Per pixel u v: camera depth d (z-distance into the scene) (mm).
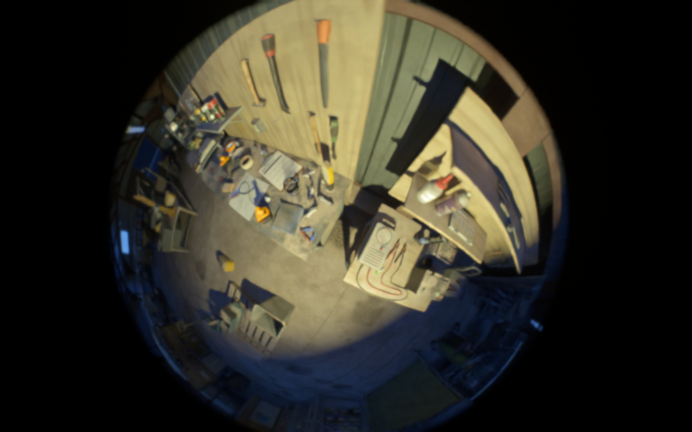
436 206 475
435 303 1518
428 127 455
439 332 1375
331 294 1590
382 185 1212
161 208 742
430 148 366
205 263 1610
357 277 927
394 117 519
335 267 1656
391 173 977
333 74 251
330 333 1471
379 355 1355
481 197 195
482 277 1049
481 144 190
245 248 1686
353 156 656
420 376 644
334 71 237
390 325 1483
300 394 934
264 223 823
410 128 528
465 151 210
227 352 1147
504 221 177
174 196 1182
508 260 374
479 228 474
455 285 928
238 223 1752
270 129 706
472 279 1427
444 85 195
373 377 1194
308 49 146
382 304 1556
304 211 858
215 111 372
